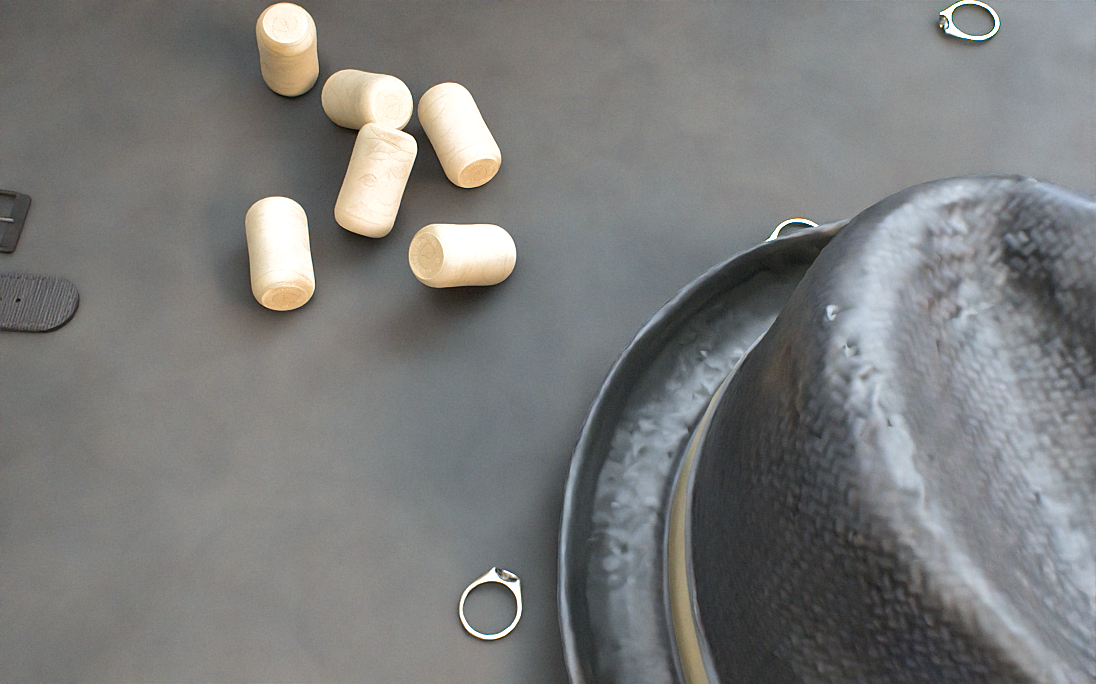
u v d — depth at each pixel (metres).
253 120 0.551
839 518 0.341
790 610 0.363
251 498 0.474
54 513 0.473
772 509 0.365
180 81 0.561
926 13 0.569
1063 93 0.548
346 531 0.467
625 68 0.559
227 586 0.459
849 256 0.377
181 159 0.542
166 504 0.474
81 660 0.449
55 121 0.552
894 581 0.332
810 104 0.548
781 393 0.370
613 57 0.562
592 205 0.528
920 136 0.540
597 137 0.543
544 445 0.481
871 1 0.573
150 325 0.507
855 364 0.355
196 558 0.464
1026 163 0.533
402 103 0.519
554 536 0.465
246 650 0.449
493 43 0.567
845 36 0.564
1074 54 0.557
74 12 0.579
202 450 0.483
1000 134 0.539
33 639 0.453
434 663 0.445
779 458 0.364
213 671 0.446
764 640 0.376
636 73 0.558
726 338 0.495
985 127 0.541
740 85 0.554
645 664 0.440
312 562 0.463
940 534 0.330
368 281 0.514
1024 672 0.317
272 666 0.446
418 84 0.558
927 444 0.346
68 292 0.512
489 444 0.482
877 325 0.362
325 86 0.536
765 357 0.394
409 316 0.507
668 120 0.546
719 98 0.551
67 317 0.507
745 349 0.495
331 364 0.498
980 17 0.567
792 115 0.546
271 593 0.458
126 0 0.581
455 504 0.471
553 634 0.449
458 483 0.475
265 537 0.467
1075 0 0.570
